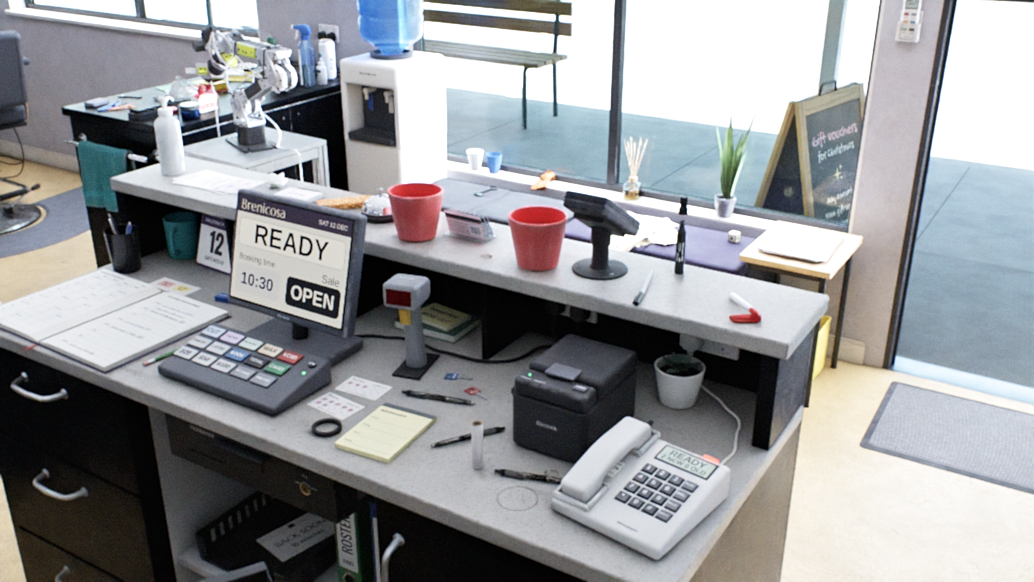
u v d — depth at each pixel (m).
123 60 5.430
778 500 1.781
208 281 2.278
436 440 1.664
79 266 4.618
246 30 5.021
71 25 5.563
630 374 1.673
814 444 3.248
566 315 1.977
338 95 4.287
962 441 3.258
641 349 1.921
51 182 5.791
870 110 3.437
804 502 2.956
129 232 2.278
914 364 3.755
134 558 2.048
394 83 4.013
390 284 1.783
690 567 1.376
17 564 2.686
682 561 1.382
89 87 5.666
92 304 2.127
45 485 2.145
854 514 2.904
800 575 2.657
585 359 1.649
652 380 1.857
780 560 1.907
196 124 3.674
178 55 5.186
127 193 2.316
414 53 4.247
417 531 1.546
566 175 4.303
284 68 3.330
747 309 1.631
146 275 2.309
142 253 2.408
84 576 2.193
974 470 3.104
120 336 1.987
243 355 1.851
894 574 2.663
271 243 1.907
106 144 3.802
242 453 1.716
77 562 2.188
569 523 1.459
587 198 1.714
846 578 2.647
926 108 3.340
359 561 1.878
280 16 4.721
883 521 2.874
